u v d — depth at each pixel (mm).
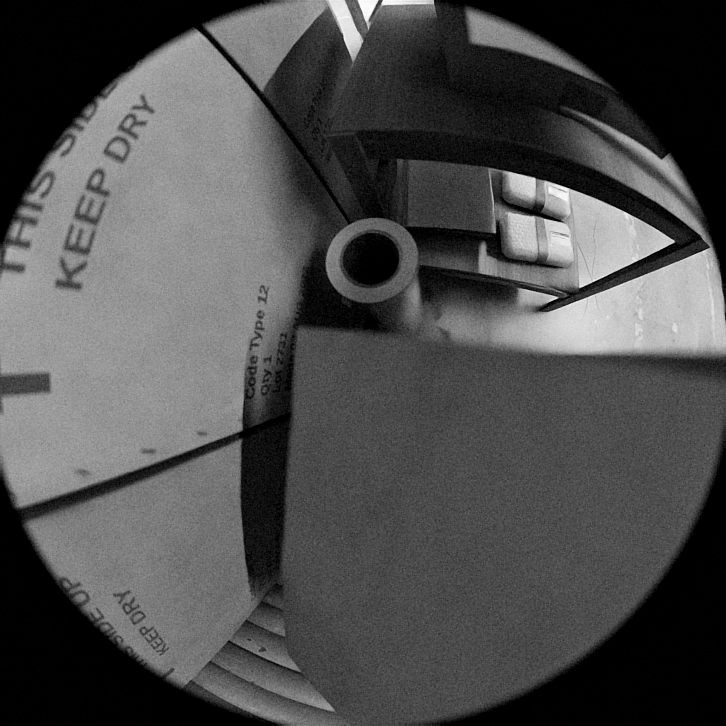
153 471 168
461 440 66
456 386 69
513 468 54
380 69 171
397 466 83
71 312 89
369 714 61
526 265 507
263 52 136
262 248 266
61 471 79
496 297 719
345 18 792
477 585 53
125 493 132
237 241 224
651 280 547
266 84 171
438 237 554
